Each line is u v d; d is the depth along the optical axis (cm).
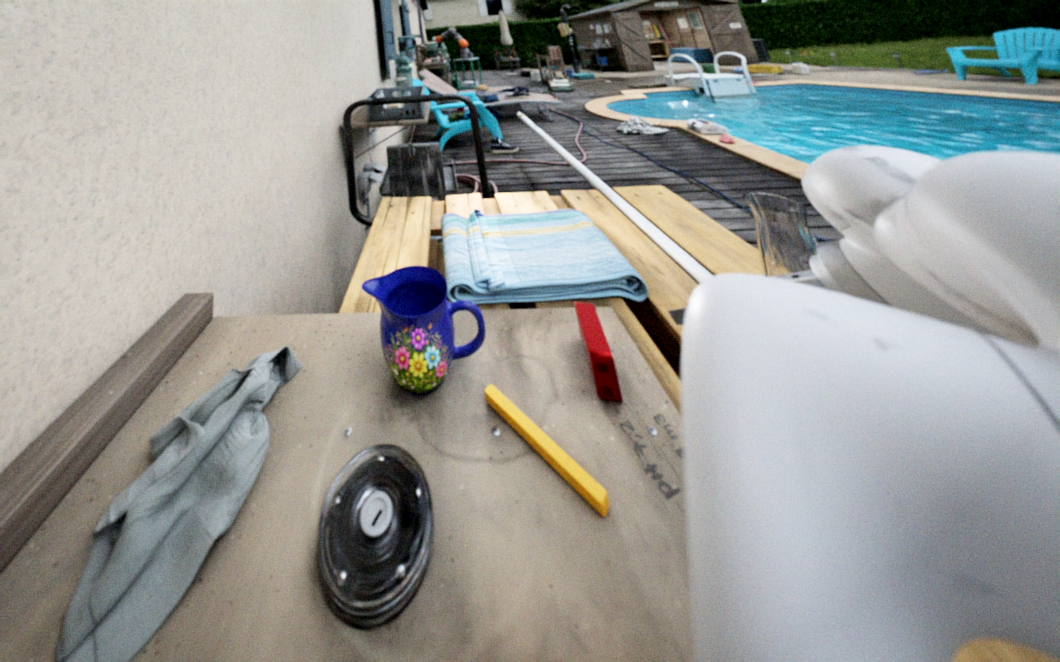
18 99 37.2
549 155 267.9
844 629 8.0
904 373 10.4
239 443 33.5
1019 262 11.4
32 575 27.4
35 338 35.8
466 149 298.5
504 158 268.6
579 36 1021.5
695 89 498.3
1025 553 8.0
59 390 37.2
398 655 22.6
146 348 44.6
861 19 1054.0
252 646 23.3
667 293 53.2
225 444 33.5
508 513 29.0
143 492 30.0
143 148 51.3
